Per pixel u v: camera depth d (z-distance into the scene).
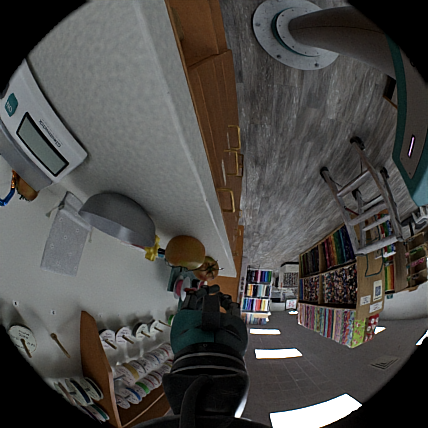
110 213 0.125
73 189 0.171
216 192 0.188
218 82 0.276
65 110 0.056
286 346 2.854
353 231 0.880
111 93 0.054
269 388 1.071
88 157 0.104
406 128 0.055
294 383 1.059
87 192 0.171
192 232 0.236
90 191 0.166
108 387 0.116
